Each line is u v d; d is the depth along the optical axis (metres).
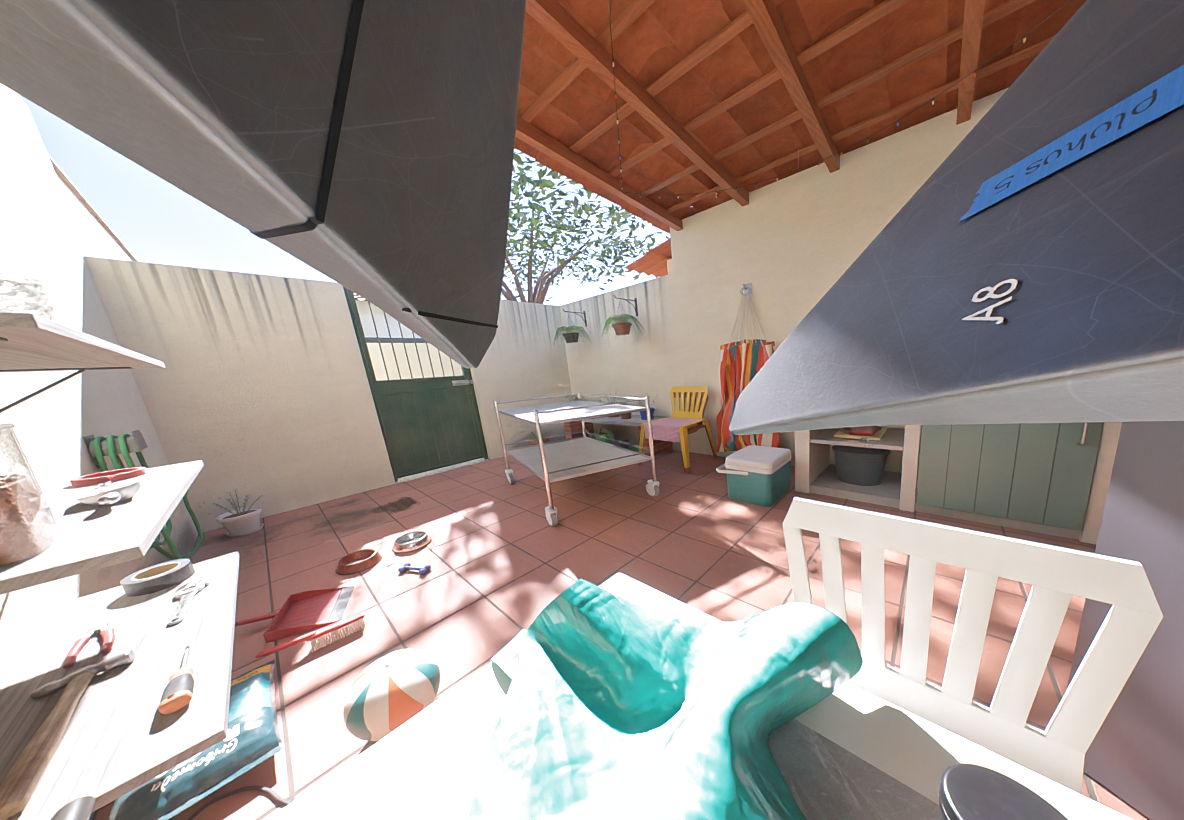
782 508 1.970
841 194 2.136
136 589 0.861
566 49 1.445
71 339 0.456
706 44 1.396
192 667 0.623
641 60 1.503
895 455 2.260
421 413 3.187
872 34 1.392
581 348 4.064
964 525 1.646
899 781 0.241
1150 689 0.582
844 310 0.053
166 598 0.846
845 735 0.273
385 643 1.155
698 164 2.042
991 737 0.450
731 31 1.345
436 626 1.218
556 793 0.231
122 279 1.937
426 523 2.110
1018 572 0.440
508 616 1.244
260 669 1.012
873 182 2.025
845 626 0.309
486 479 2.935
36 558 0.422
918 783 0.240
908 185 1.931
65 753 0.484
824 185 2.182
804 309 2.417
